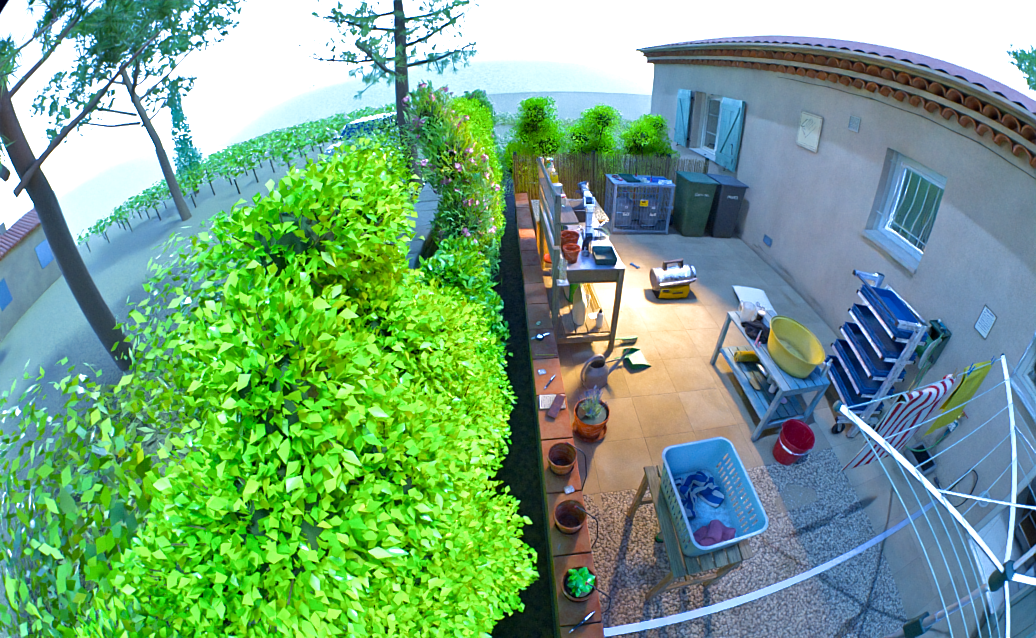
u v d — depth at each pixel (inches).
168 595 16.90
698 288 162.27
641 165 202.20
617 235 207.26
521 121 203.19
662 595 67.22
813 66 105.33
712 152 238.19
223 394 20.79
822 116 116.75
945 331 69.94
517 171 202.67
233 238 23.45
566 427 81.91
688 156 260.38
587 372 114.27
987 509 44.32
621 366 124.50
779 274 173.94
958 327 66.94
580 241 124.49
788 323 95.30
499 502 57.83
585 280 113.94
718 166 220.08
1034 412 31.87
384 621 26.76
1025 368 39.42
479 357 90.90
